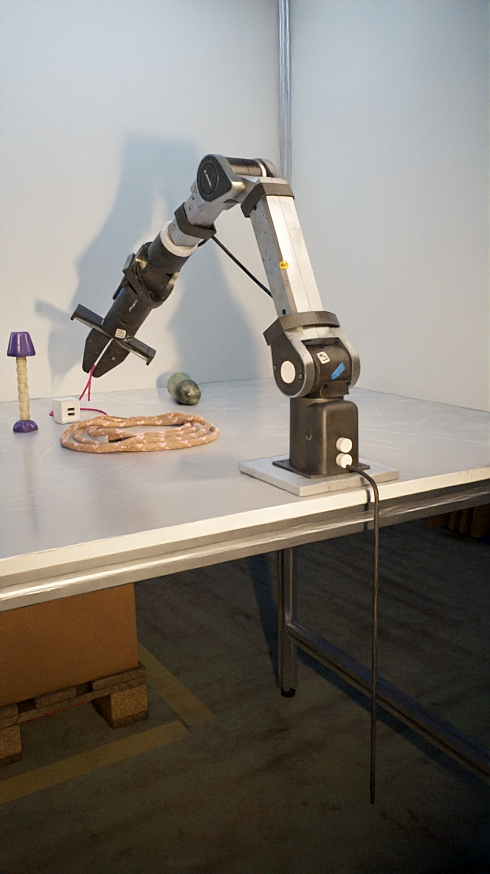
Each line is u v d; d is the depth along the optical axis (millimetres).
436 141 1418
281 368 922
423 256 1482
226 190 963
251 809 1637
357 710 2002
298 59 1762
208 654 2316
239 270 1835
